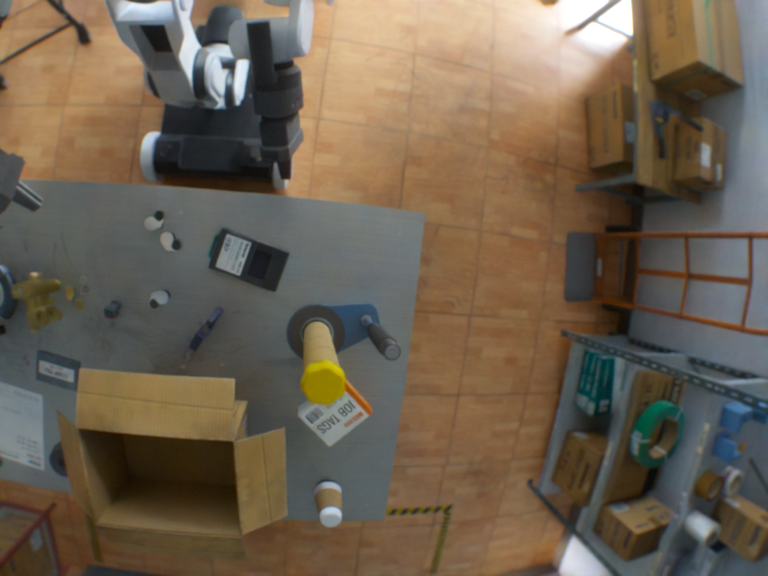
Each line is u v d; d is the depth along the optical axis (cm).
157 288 70.2
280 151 59.9
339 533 174.8
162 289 70.4
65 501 148.9
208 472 75.2
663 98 130.5
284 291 74.6
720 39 104.9
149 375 58.5
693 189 136.0
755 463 101.7
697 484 96.0
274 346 75.4
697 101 132.4
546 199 174.4
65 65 130.1
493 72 163.5
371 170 159.1
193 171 129.8
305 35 50.9
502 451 185.1
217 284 72.2
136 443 71.8
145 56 71.4
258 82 50.8
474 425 180.2
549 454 177.0
